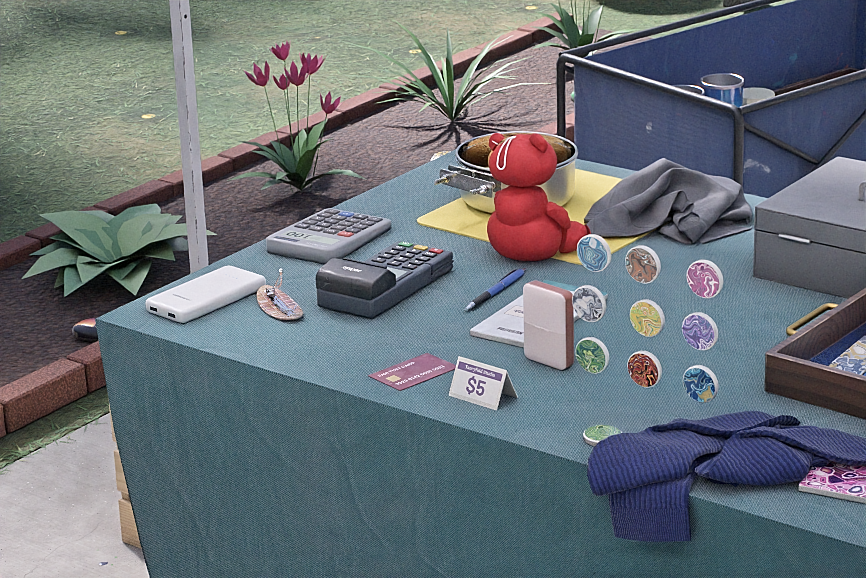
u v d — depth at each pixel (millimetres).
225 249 4754
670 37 4492
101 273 4650
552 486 2265
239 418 2519
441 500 2369
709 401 2282
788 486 2171
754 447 2181
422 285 2656
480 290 2653
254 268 2741
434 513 2382
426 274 2659
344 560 2498
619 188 2903
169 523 2663
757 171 4083
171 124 5667
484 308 2603
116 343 2603
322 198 5027
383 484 2414
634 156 4265
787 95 4048
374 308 2576
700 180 2855
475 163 2966
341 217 2849
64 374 4120
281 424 2480
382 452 2398
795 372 2336
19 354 4278
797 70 4758
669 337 2509
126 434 2650
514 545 2327
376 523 2443
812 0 4725
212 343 2534
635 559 2232
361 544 2471
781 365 2345
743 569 2152
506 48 6027
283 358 2489
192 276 2723
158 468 2637
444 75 5590
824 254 2594
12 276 4650
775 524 2109
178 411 2578
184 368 2546
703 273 2233
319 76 6010
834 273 2594
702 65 4573
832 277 2598
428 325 2562
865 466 2187
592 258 2312
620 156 4297
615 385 2397
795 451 2173
